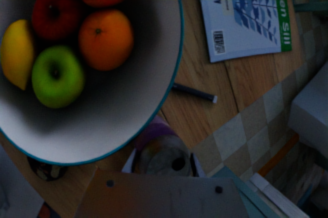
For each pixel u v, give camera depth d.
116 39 0.150
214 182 0.126
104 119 0.207
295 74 1.463
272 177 1.893
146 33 0.194
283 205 1.273
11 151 0.181
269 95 1.393
